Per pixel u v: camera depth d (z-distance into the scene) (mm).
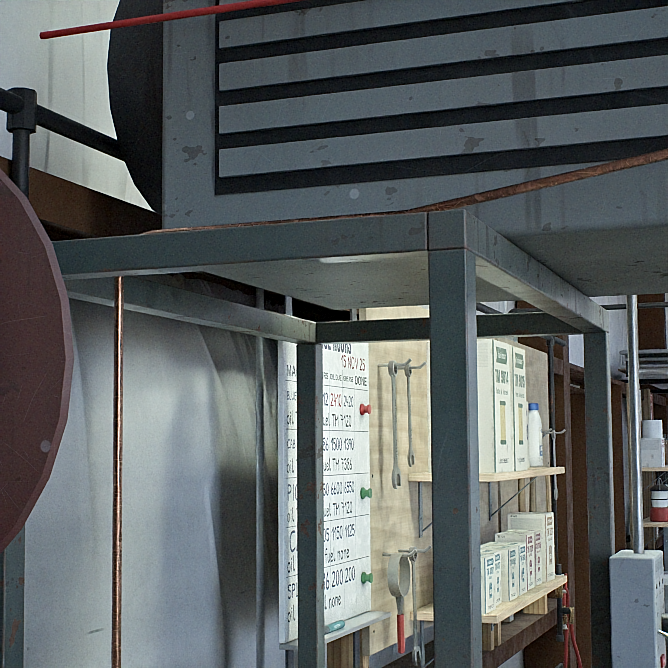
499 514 3988
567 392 5335
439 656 1194
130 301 1665
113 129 2231
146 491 2274
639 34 1353
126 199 2289
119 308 1533
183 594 2380
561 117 1377
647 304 4592
